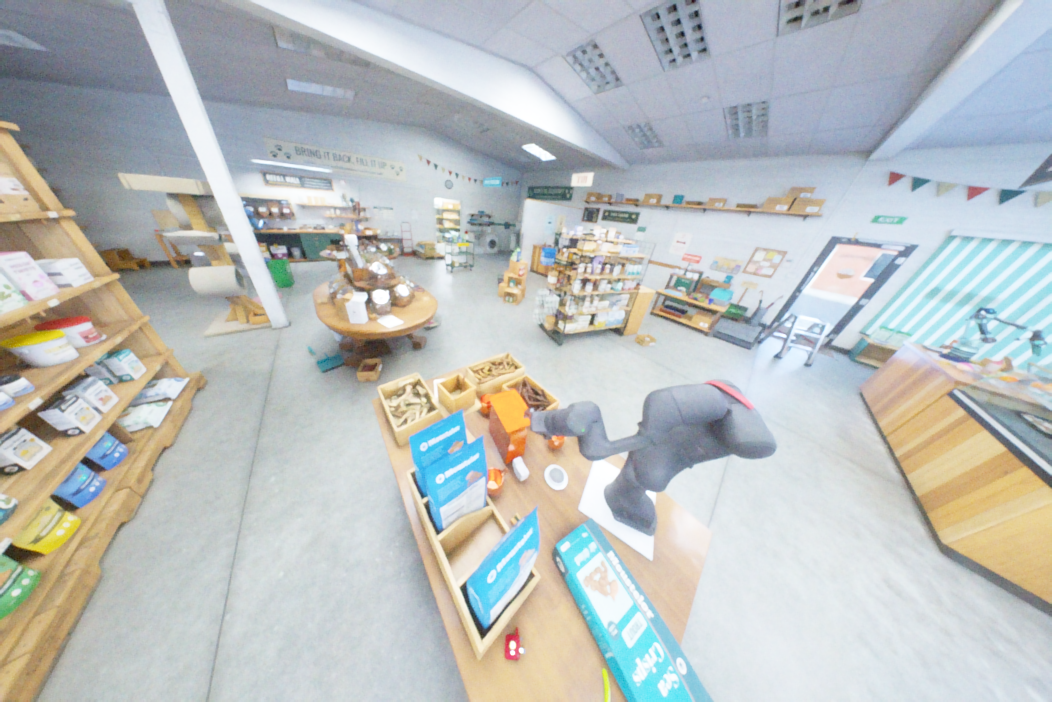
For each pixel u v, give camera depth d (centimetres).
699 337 426.4
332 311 214.2
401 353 265.1
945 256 330.8
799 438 222.6
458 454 64.3
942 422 181.5
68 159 380.4
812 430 234.2
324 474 153.0
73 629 86.5
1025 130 258.6
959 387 187.7
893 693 92.3
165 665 83.0
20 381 99.2
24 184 119.1
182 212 248.1
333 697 82.0
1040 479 117.9
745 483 175.7
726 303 429.8
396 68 278.9
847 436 230.6
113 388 145.6
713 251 557.0
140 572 103.0
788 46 240.7
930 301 348.1
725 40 251.8
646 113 415.1
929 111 227.5
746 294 526.5
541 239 746.3
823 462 199.0
